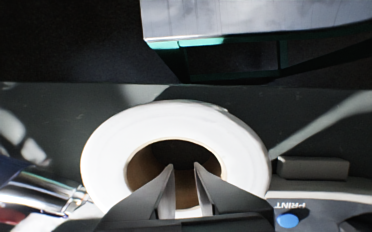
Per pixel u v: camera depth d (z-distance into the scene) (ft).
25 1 3.500
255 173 0.567
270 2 0.740
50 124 0.931
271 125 0.889
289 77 3.516
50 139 0.943
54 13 3.502
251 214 0.244
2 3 3.526
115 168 0.580
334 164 0.833
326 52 3.418
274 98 0.870
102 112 0.911
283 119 0.883
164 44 0.865
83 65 3.630
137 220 0.250
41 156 0.960
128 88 0.889
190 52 3.517
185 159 0.931
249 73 2.879
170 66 1.457
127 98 0.896
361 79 3.468
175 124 0.553
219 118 0.547
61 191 0.826
